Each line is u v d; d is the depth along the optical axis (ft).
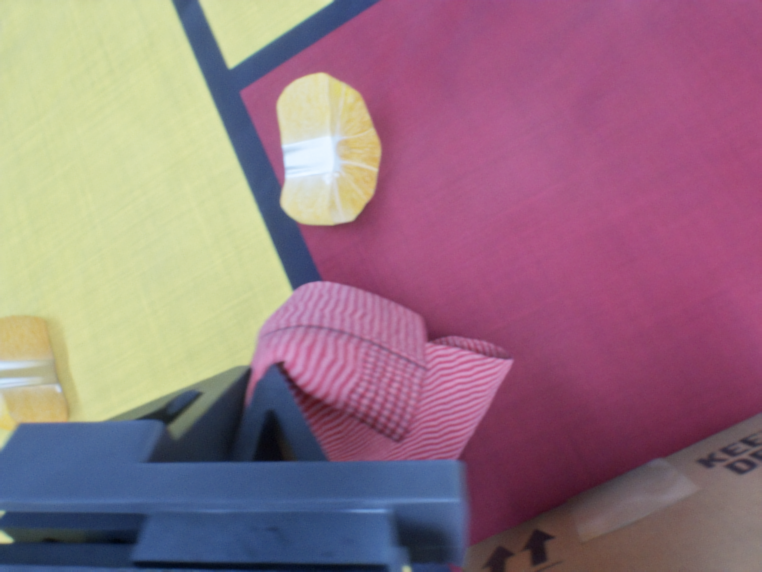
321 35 0.981
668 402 0.729
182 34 1.081
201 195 1.009
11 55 1.229
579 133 0.817
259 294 0.941
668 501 0.572
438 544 0.269
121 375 1.005
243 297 0.950
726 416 0.706
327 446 0.555
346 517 0.243
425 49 0.914
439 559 0.283
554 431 0.767
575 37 0.840
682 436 0.718
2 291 1.128
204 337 0.962
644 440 0.731
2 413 0.911
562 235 0.803
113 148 1.091
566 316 0.785
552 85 0.840
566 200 0.809
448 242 0.854
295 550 0.233
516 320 0.805
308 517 0.245
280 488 0.250
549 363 0.783
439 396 0.718
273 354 0.434
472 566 0.687
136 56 1.110
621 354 0.756
